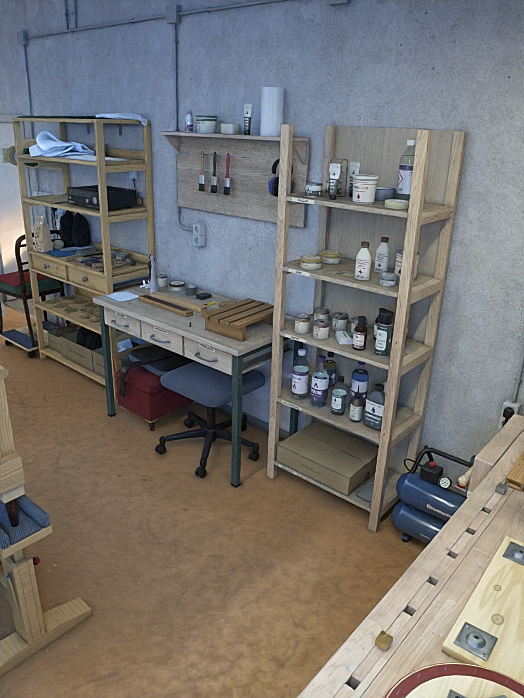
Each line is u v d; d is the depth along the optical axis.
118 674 1.937
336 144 2.663
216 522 2.709
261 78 2.847
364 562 2.484
